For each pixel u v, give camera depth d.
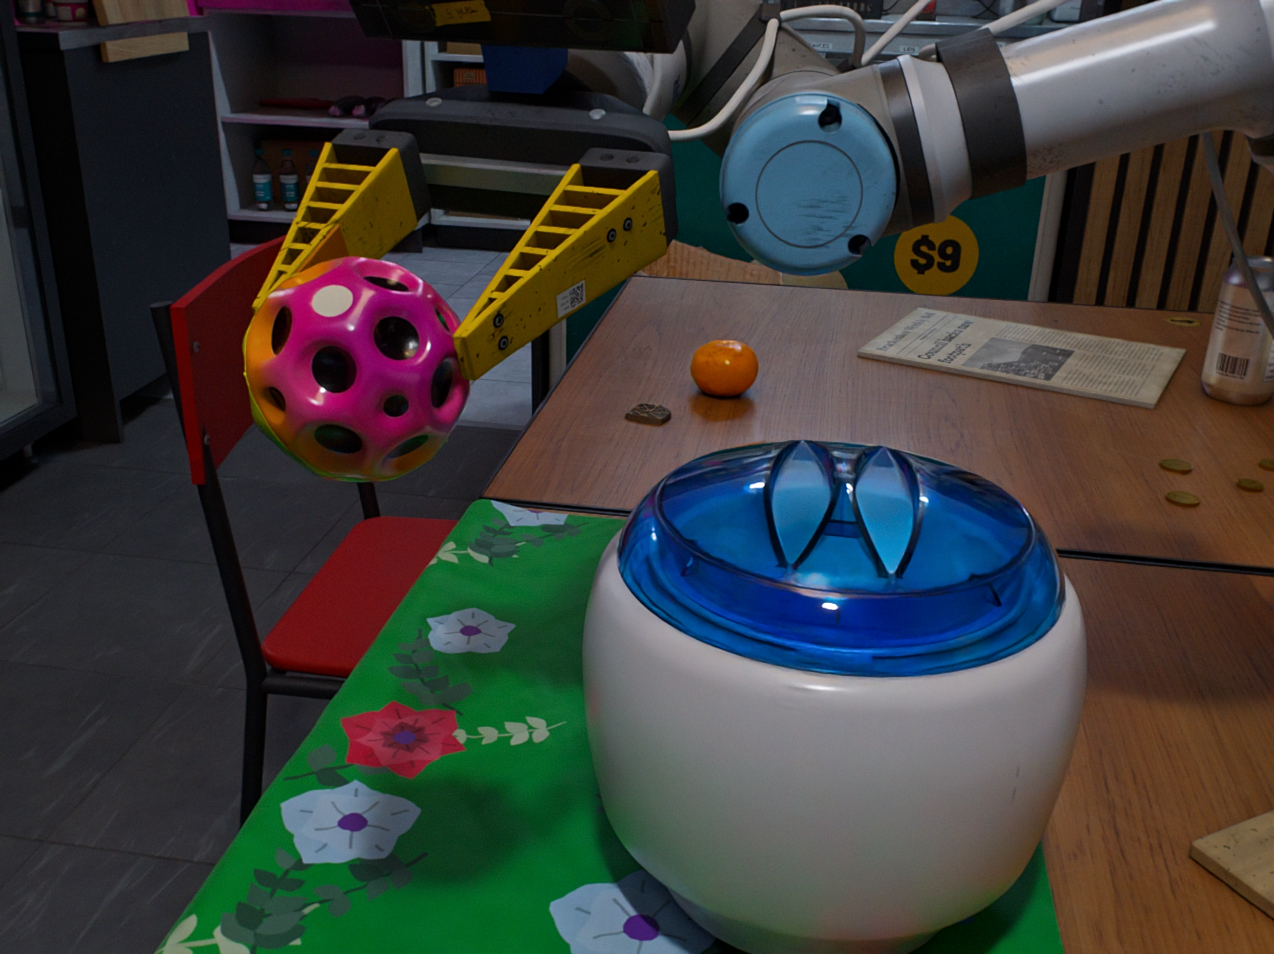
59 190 2.767
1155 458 1.056
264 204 4.886
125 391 2.991
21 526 2.567
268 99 5.008
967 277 2.522
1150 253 2.428
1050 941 0.536
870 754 0.433
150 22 2.952
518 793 0.620
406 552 1.496
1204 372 1.203
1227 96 0.439
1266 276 1.136
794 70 0.541
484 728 0.670
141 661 2.108
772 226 0.449
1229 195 2.365
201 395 1.166
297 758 0.633
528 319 0.395
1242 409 1.176
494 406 3.295
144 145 2.979
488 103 0.463
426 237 5.107
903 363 1.275
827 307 1.468
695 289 1.529
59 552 2.466
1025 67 0.447
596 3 0.417
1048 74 0.444
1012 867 0.487
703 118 0.559
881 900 0.461
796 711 0.434
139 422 3.122
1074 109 0.444
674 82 0.513
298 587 2.360
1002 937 0.538
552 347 2.733
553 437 1.064
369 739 0.654
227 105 4.769
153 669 2.087
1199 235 2.401
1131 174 2.379
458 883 0.560
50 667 2.086
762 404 1.154
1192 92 0.439
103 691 2.023
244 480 2.811
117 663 2.101
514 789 0.622
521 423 3.185
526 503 0.942
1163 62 0.436
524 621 0.775
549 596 0.806
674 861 0.485
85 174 2.758
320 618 1.347
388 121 0.471
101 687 2.033
